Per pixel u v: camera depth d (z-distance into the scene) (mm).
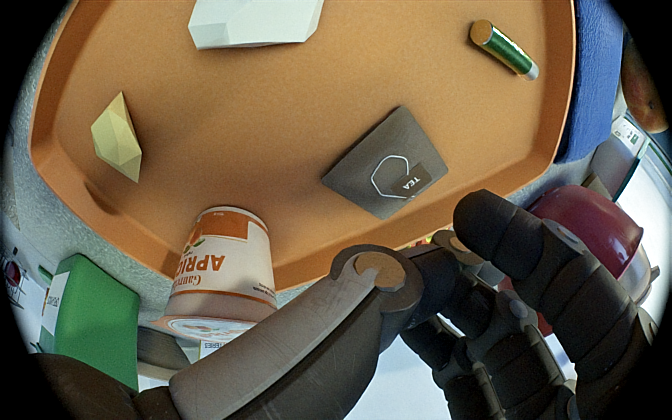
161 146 77
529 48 64
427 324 60
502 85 85
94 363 65
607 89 55
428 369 331
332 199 129
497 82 84
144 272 152
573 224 128
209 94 69
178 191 98
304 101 82
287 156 100
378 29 63
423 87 85
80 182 62
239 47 59
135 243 101
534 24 51
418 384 318
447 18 59
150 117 65
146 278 161
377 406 313
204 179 98
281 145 95
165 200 100
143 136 69
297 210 130
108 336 105
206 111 73
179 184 95
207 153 88
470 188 141
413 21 61
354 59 72
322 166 109
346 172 108
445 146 114
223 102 73
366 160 104
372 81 80
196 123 76
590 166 191
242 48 59
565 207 146
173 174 90
